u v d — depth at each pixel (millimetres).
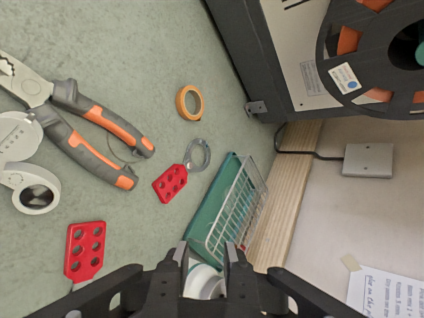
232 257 141
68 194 231
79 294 98
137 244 293
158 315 74
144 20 296
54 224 222
